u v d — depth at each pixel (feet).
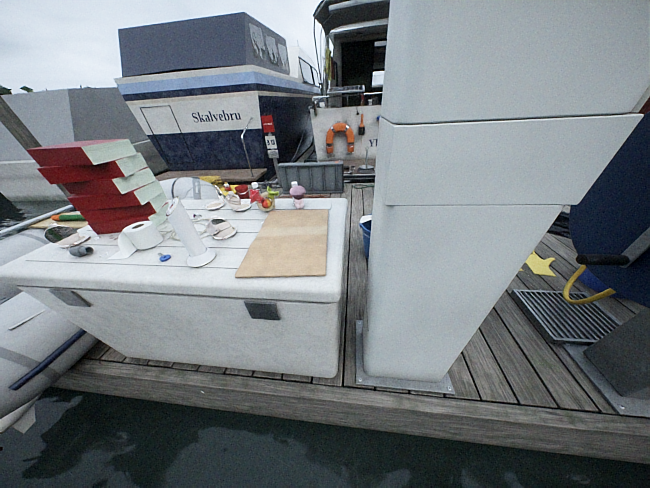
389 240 1.288
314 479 2.868
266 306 1.610
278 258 1.688
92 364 2.910
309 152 15.826
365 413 2.548
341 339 3.010
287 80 13.034
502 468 2.850
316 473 2.914
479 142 0.907
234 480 2.902
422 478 2.819
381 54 20.705
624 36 0.676
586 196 1.801
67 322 2.610
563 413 2.185
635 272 1.475
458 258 1.303
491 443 2.793
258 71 9.540
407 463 2.943
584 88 0.763
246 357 2.372
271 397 2.578
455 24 0.703
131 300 1.830
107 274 1.684
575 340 2.694
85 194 2.050
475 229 1.167
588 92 0.768
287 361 2.312
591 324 2.888
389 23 1.091
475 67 0.762
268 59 11.451
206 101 10.038
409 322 1.775
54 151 1.744
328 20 11.500
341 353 2.843
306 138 20.518
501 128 0.867
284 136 13.950
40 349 2.372
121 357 2.972
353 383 2.535
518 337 2.882
